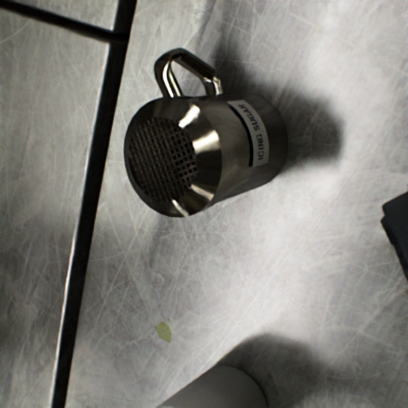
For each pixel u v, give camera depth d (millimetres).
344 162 403
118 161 509
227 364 491
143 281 521
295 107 414
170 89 387
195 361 508
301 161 420
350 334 426
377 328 414
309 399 455
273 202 439
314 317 439
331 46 391
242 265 464
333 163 408
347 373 433
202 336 499
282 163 424
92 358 578
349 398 436
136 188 385
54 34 521
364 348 422
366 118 389
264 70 421
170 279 505
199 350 504
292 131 419
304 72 406
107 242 535
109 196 523
